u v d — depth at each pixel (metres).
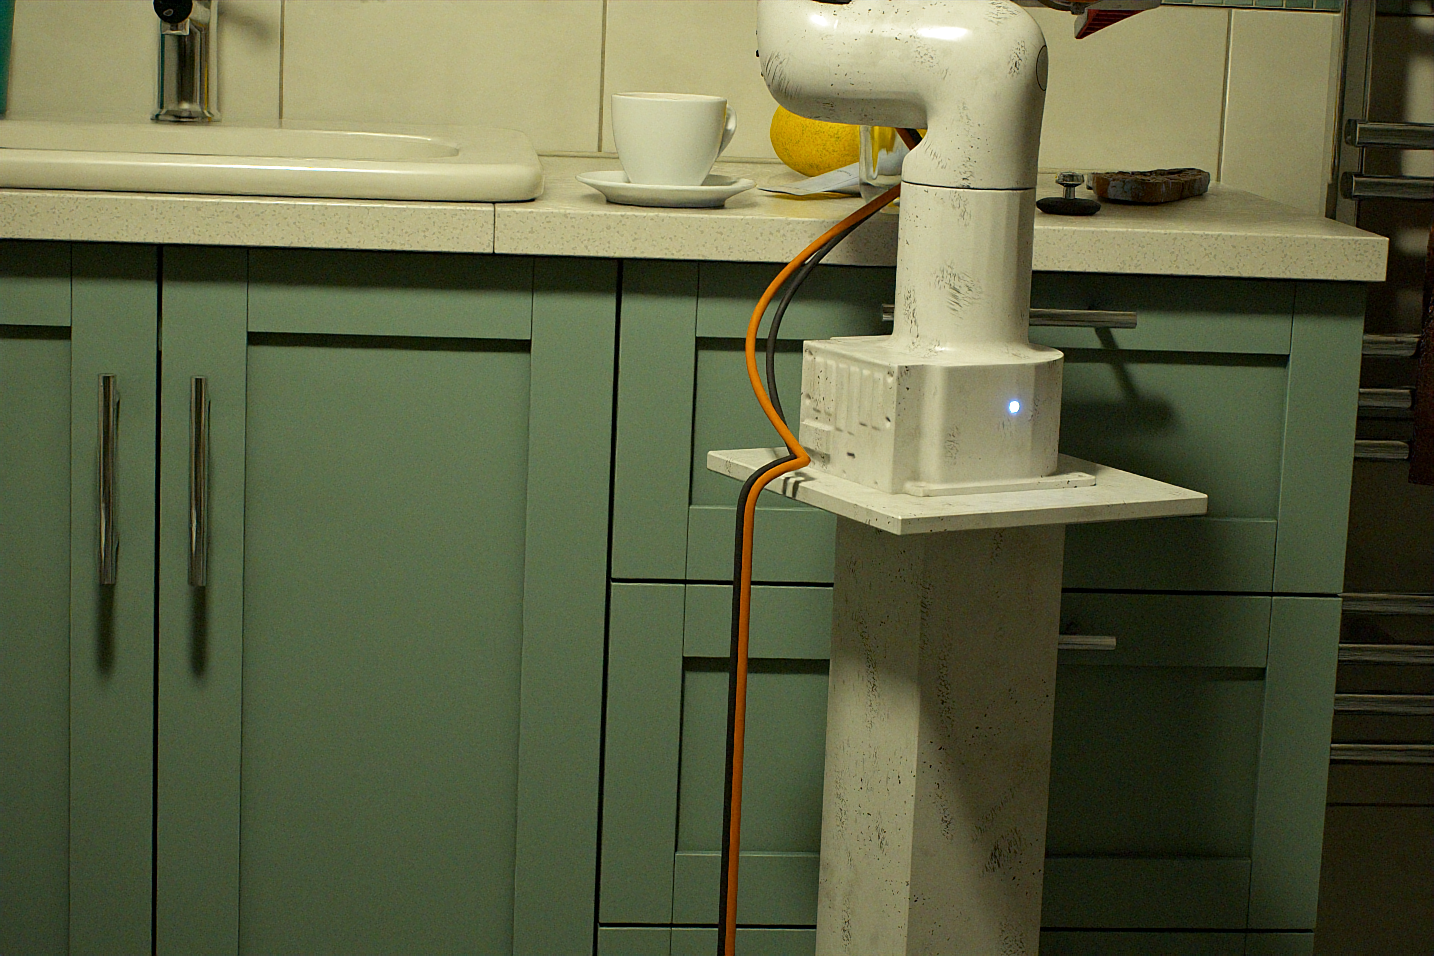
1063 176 2.070
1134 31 2.434
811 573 2.025
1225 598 2.056
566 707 2.025
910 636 1.772
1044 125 2.440
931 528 1.680
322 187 1.951
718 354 2.001
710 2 2.398
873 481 1.748
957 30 1.739
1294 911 2.100
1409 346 2.405
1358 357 2.035
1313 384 2.035
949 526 1.686
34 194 1.911
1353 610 2.440
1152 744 2.077
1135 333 2.017
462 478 1.999
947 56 1.738
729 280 1.985
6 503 1.973
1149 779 2.082
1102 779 2.078
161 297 1.971
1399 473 2.520
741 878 2.058
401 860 2.041
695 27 2.400
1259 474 2.051
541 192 2.007
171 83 2.263
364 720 2.022
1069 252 1.981
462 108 2.394
